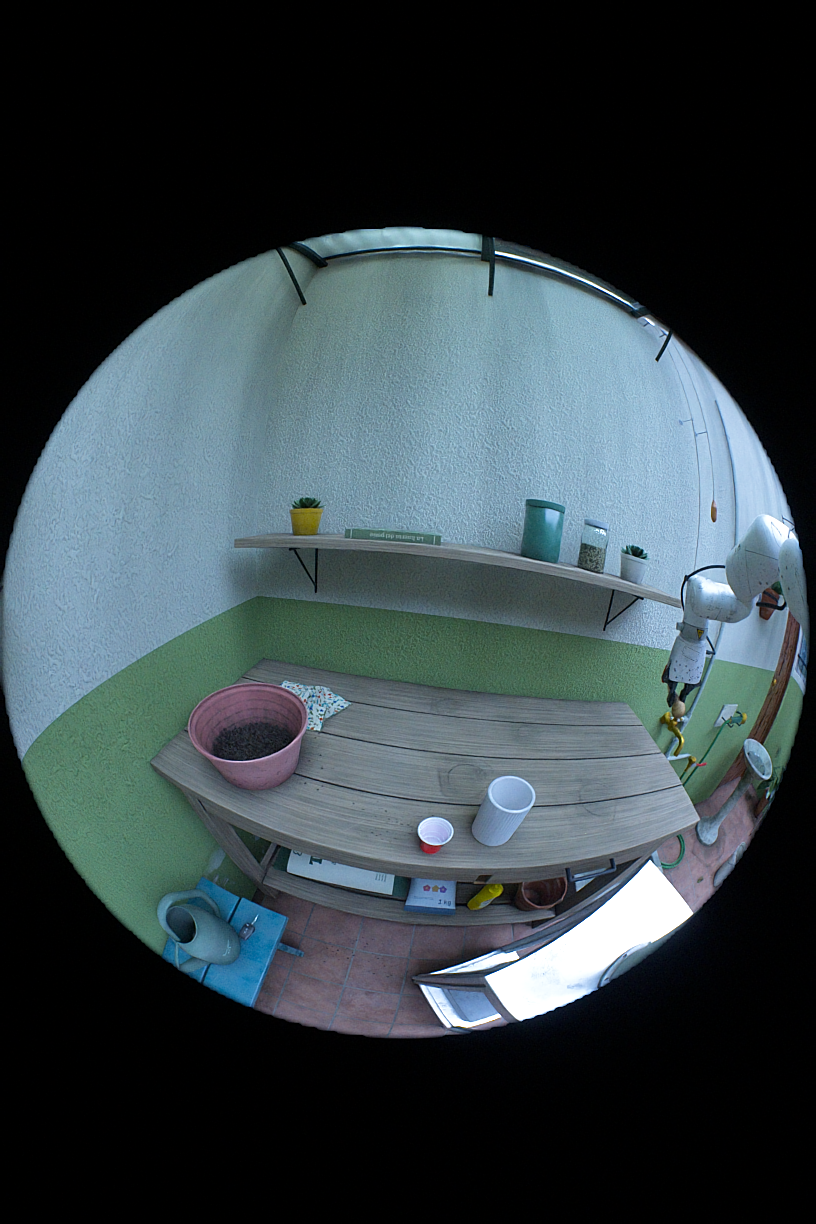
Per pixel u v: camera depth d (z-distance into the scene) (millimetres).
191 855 453
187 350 230
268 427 638
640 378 389
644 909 148
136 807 324
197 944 166
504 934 616
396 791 473
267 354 477
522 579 707
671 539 575
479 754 576
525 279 289
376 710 702
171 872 351
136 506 323
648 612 668
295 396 596
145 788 368
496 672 805
